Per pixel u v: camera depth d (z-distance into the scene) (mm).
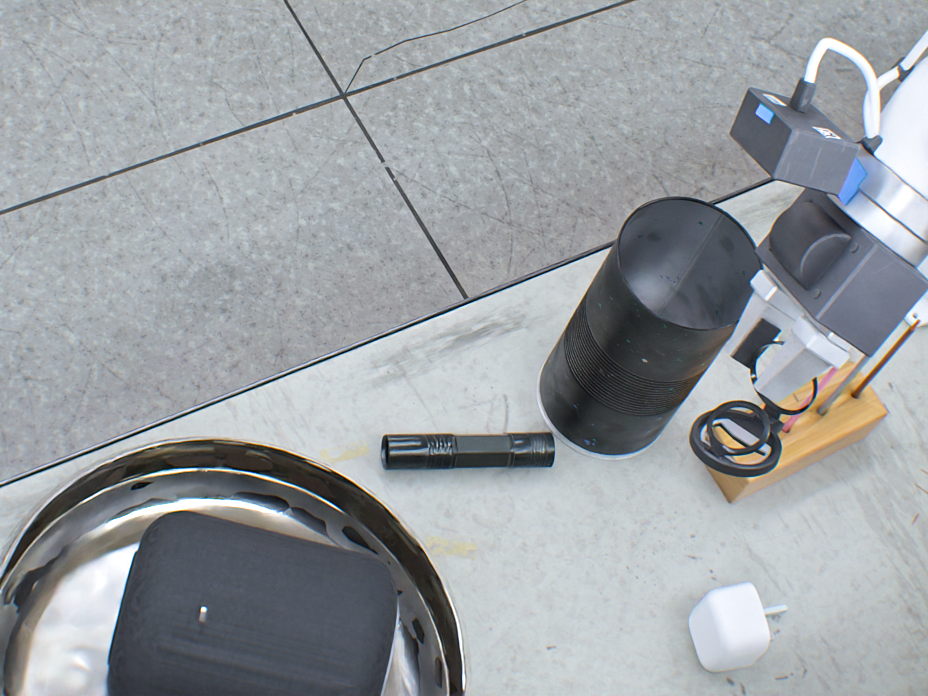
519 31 2794
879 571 1428
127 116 2577
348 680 1162
